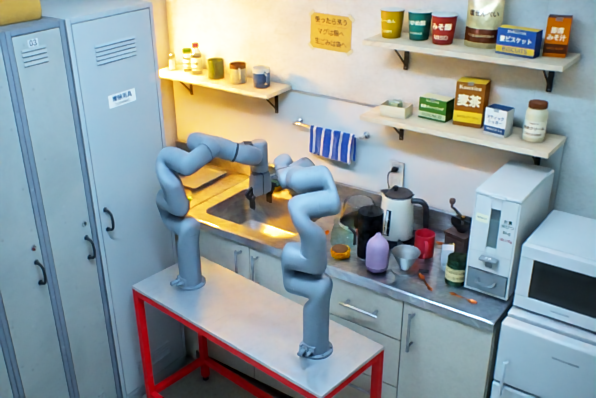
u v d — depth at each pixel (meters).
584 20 2.368
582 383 2.284
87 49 2.578
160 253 3.195
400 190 2.842
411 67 2.824
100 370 3.071
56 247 2.697
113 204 2.881
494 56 2.396
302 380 2.371
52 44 2.452
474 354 2.498
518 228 2.375
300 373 2.405
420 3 2.700
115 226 2.922
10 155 2.429
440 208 2.982
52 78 2.487
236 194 3.402
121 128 2.811
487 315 2.431
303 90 3.197
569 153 2.566
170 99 3.720
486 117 2.560
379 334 2.741
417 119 2.747
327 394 2.326
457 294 2.554
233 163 3.618
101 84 2.672
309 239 2.247
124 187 2.907
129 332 3.161
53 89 2.503
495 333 2.438
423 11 2.600
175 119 3.790
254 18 3.214
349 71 3.009
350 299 2.765
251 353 2.510
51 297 2.741
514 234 2.386
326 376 2.388
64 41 2.489
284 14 3.104
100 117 2.709
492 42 2.483
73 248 2.768
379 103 2.978
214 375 3.493
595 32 2.361
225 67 3.434
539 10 2.444
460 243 2.778
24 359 2.711
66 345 2.870
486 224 2.436
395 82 2.894
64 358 2.880
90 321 2.946
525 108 2.603
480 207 2.426
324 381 2.364
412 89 2.858
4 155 2.410
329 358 2.475
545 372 2.354
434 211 2.986
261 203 3.441
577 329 2.330
